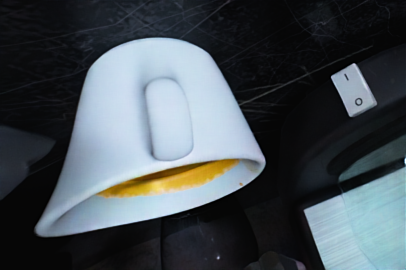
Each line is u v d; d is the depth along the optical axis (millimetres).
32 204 187
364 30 169
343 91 169
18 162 56
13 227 204
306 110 188
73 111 128
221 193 133
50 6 86
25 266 254
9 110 115
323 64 183
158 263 423
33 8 85
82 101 98
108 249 378
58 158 155
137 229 352
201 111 99
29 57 98
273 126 236
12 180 54
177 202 129
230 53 140
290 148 205
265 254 104
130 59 102
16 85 106
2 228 198
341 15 149
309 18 141
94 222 104
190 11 110
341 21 153
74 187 80
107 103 92
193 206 132
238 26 127
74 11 90
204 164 134
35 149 58
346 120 172
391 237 295
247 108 193
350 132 174
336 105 177
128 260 418
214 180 134
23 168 55
